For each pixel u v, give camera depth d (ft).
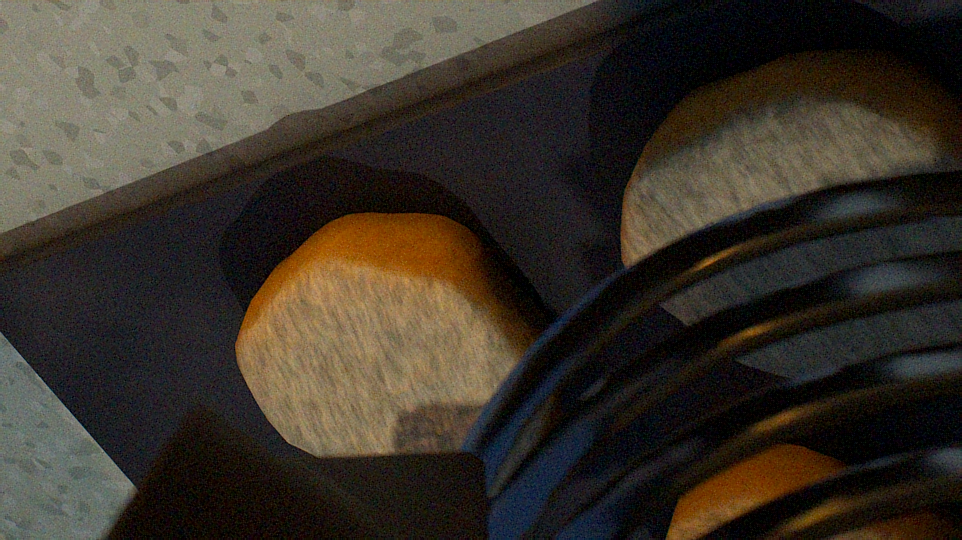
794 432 0.422
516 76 1.352
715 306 1.293
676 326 1.422
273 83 1.467
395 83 1.426
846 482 0.396
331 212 1.479
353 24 1.408
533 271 1.441
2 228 1.670
